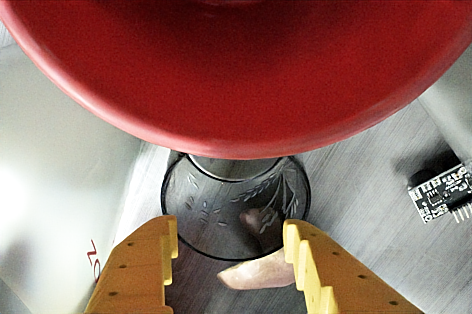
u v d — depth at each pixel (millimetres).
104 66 94
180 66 116
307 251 104
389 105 92
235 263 233
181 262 233
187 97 105
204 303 246
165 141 92
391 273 236
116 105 89
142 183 211
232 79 118
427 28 94
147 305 79
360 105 95
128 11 122
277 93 110
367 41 108
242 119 101
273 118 101
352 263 95
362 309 78
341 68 108
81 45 92
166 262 109
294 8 149
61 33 88
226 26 153
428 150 203
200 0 163
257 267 176
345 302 80
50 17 87
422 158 205
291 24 141
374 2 115
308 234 108
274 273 179
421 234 225
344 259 96
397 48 99
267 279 180
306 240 105
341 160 205
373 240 226
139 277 88
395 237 225
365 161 205
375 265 234
